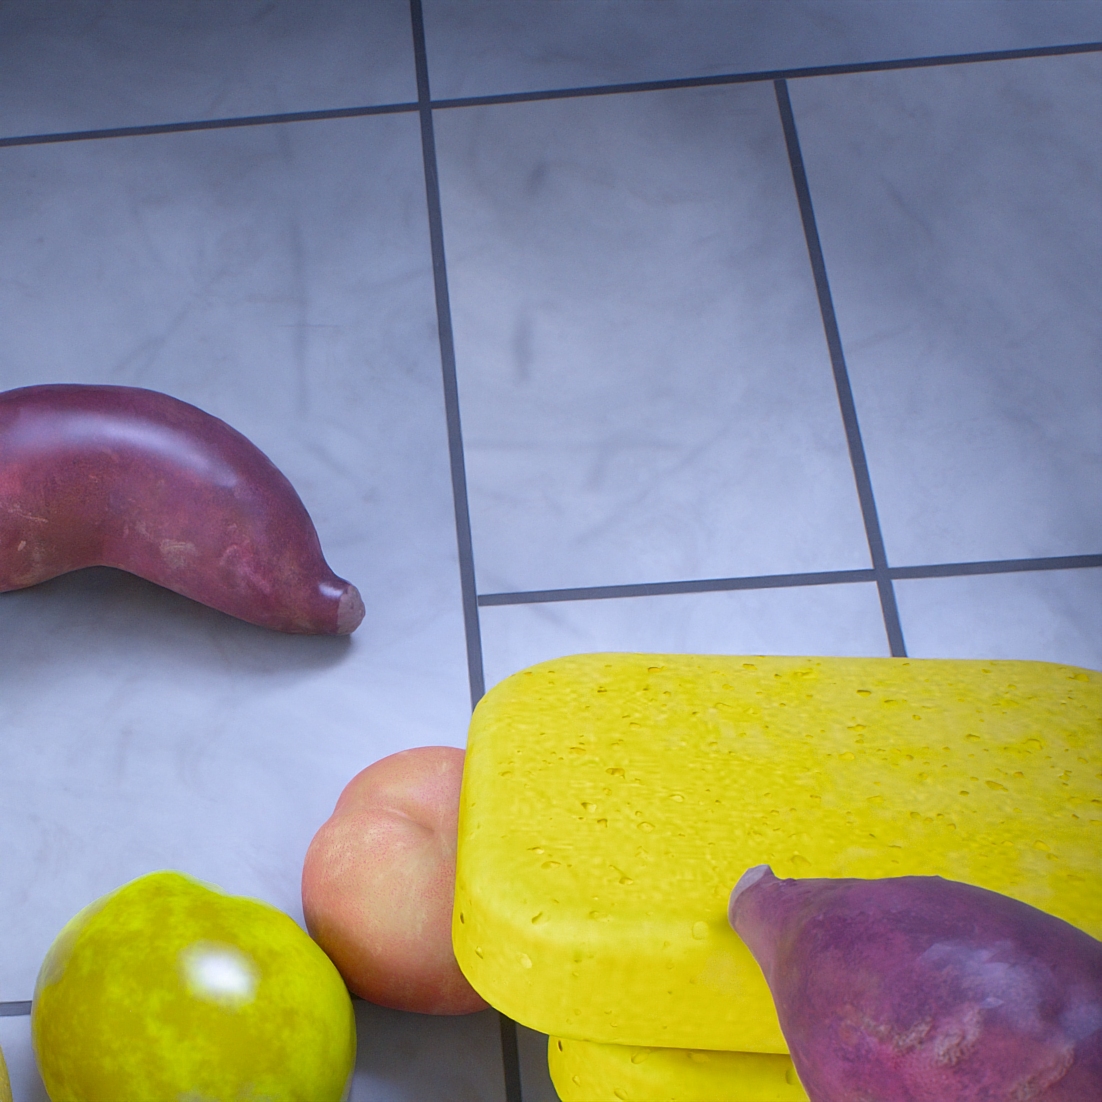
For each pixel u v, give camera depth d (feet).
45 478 1.622
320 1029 1.425
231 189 2.079
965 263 1.929
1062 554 1.765
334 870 1.469
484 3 2.168
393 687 1.775
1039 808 1.183
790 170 2.008
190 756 1.764
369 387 1.937
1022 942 0.887
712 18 2.121
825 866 1.145
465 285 1.983
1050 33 2.059
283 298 2.001
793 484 1.830
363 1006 1.636
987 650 1.728
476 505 1.857
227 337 1.985
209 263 2.034
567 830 1.200
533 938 1.136
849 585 1.773
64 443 1.624
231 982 1.394
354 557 1.845
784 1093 1.155
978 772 1.223
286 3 2.201
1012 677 1.329
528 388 1.915
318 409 1.931
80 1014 1.425
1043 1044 0.858
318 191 2.064
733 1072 1.162
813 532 1.804
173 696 1.795
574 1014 1.160
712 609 1.777
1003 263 1.924
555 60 2.116
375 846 1.443
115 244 2.060
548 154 2.054
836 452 1.842
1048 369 1.860
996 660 1.355
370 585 1.829
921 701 1.308
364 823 1.457
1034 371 1.861
